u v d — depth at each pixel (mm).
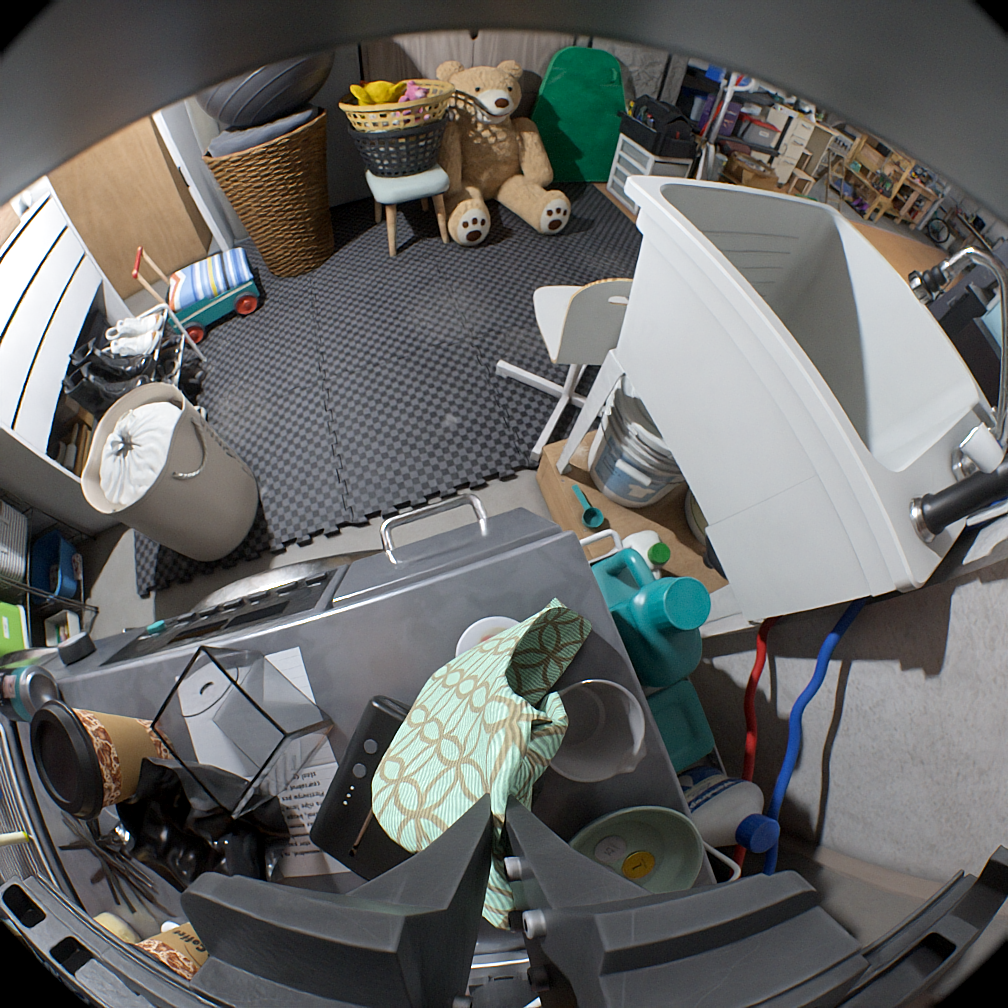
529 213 1855
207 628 296
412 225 1928
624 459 956
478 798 96
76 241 831
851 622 394
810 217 533
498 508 1364
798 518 398
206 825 170
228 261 1432
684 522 1154
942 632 270
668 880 196
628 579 589
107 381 882
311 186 1351
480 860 64
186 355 1511
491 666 171
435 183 1511
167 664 241
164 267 1730
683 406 564
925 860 202
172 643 271
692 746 535
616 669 276
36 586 859
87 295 971
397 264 1782
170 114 954
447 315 1656
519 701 116
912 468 284
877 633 370
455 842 63
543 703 172
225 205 1622
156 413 849
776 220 529
